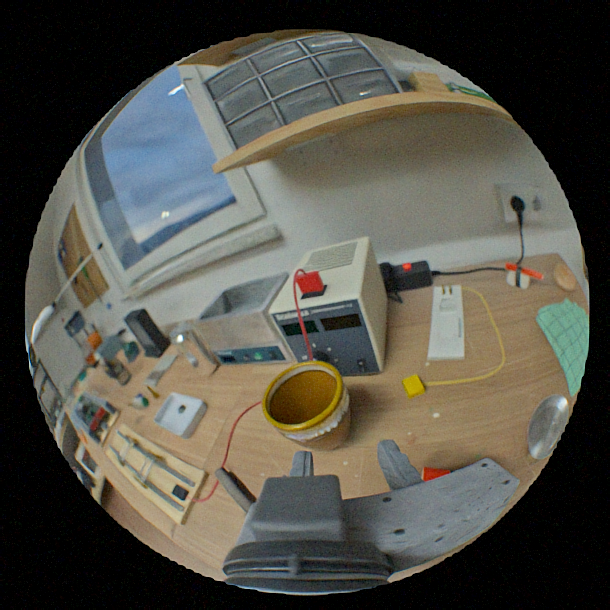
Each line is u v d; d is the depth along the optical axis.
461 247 0.495
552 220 0.334
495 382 0.269
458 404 0.277
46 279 1.039
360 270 0.350
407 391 0.320
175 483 0.304
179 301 0.868
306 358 0.391
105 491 1.042
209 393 0.498
